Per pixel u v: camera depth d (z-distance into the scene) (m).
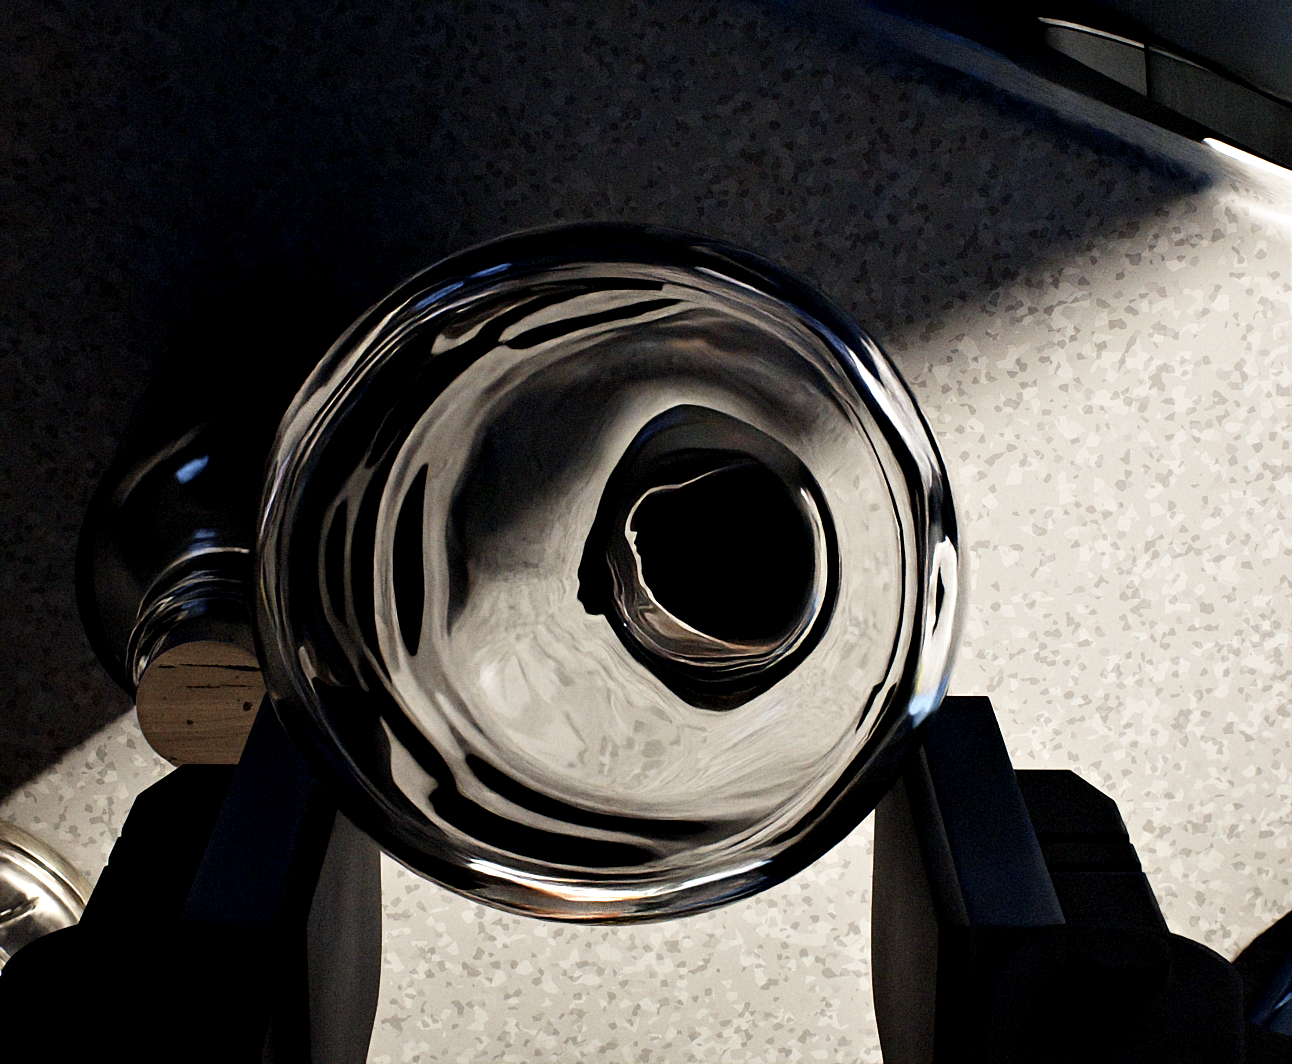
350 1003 0.160
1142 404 0.375
